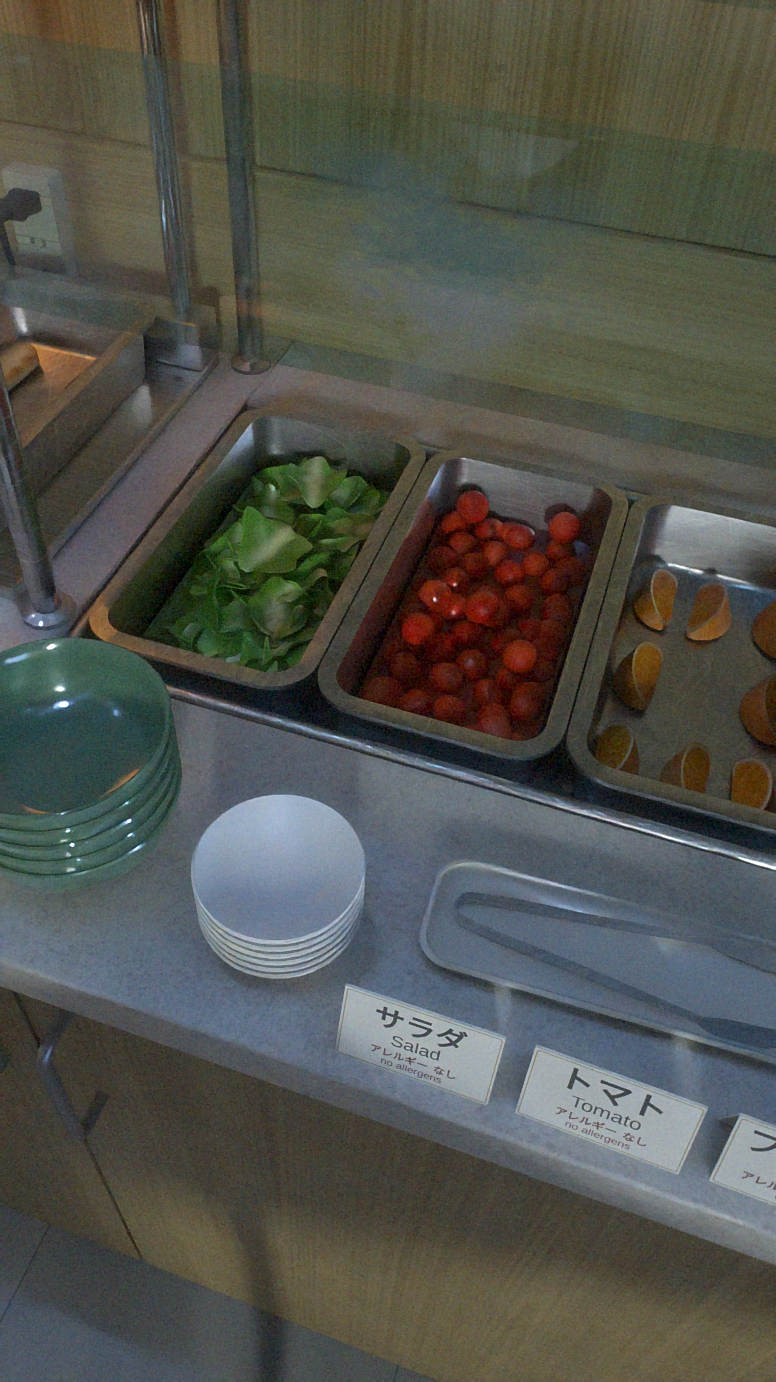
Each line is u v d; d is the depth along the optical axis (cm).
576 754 68.6
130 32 92.2
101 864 57.8
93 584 80.4
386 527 83.9
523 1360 92.2
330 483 91.1
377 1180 71.1
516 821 66.7
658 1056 56.5
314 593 83.8
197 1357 119.5
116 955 59.4
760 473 93.5
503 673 79.8
